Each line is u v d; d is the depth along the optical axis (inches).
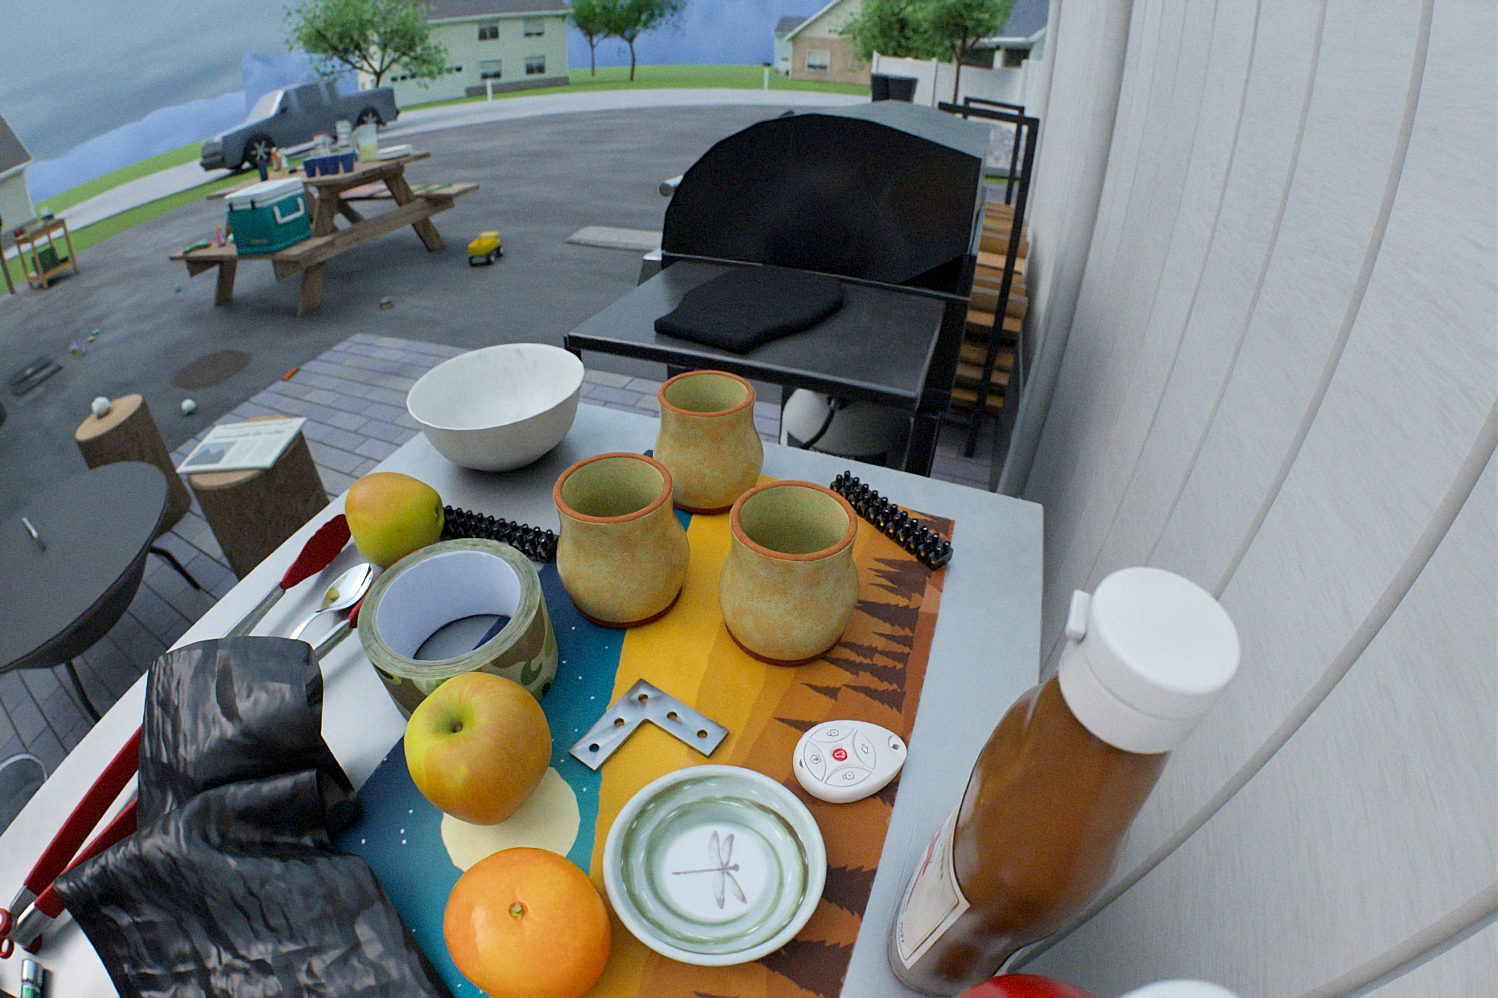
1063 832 5.59
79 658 47.18
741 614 13.82
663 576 14.69
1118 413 32.92
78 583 35.67
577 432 22.34
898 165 30.06
